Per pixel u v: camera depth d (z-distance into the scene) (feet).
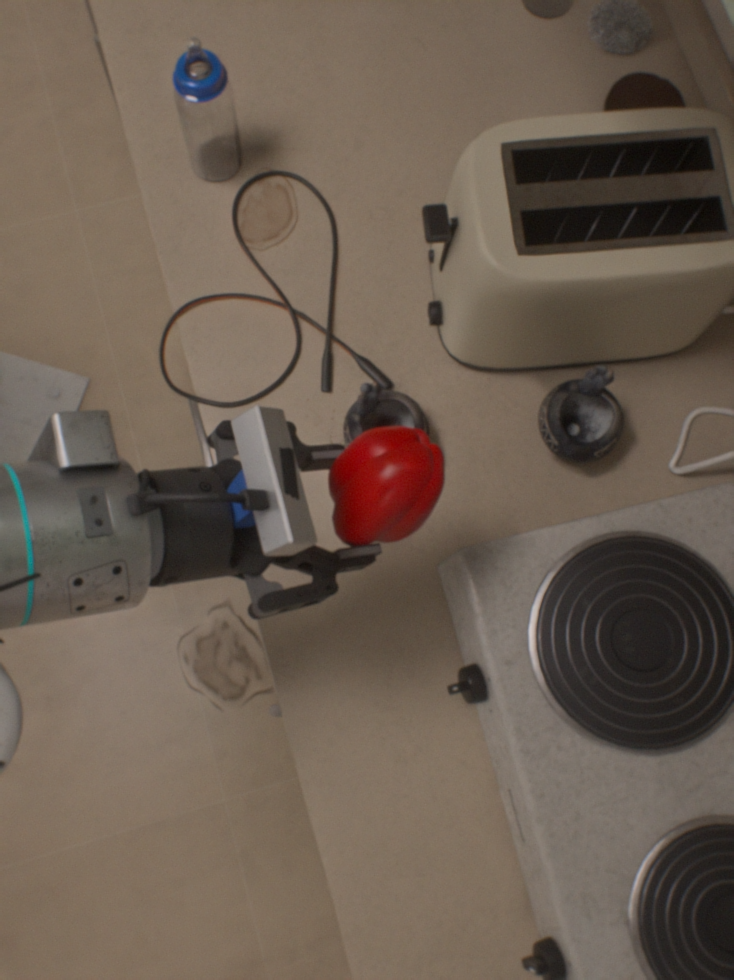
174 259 3.224
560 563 2.752
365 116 3.370
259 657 5.832
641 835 2.595
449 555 3.011
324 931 5.480
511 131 2.662
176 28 3.435
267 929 5.475
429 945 2.745
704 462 3.013
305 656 2.927
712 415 3.142
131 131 3.333
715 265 2.585
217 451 2.201
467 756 2.870
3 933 5.435
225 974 5.415
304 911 5.502
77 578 1.825
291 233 3.257
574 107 3.400
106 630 5.847
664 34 3.480
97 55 6.786
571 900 2.552
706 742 2.657
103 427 1.916
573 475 3.083
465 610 2.790
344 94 3.389
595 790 2.619
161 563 1.987
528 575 2.754
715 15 3.301
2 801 5.601
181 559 1.978
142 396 6.202
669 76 3.440
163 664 5.808
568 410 3.102
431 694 2.910
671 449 3.111
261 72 3.401
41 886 5.498
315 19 3.458
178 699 5.762
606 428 3.066
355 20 3.461
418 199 3.300
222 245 3.241
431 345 3.175
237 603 5.905
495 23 3.473
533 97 3.405
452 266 2.809
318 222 3.270
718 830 2.571
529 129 2.665
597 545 2.746
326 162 3.324
